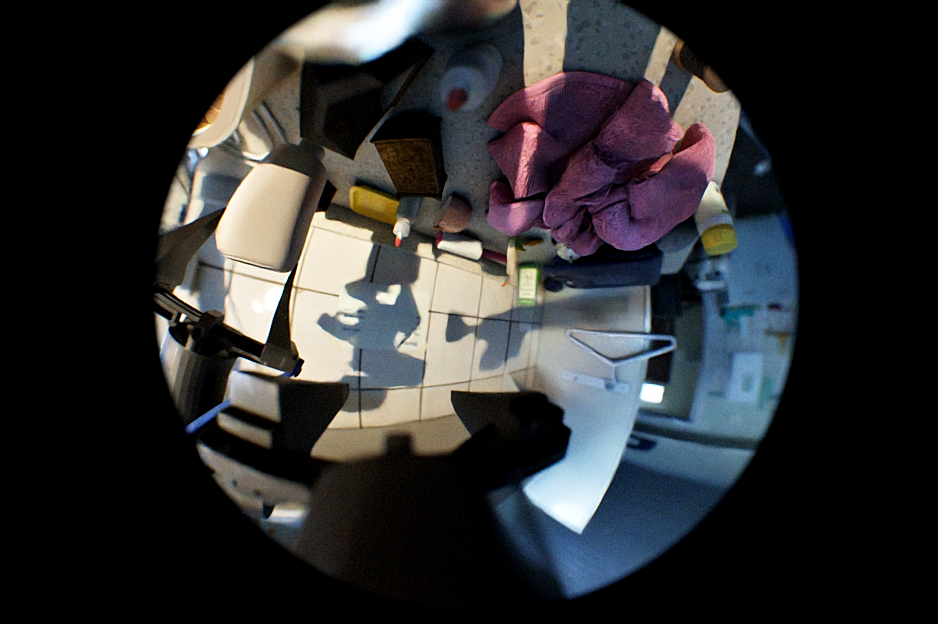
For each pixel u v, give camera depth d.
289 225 0.078
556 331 0.643
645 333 0.371
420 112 0.105
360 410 0.273
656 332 2.170
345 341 0.275
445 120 0.115
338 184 0.198
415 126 0.101
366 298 0.310
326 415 0.061
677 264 0.267
